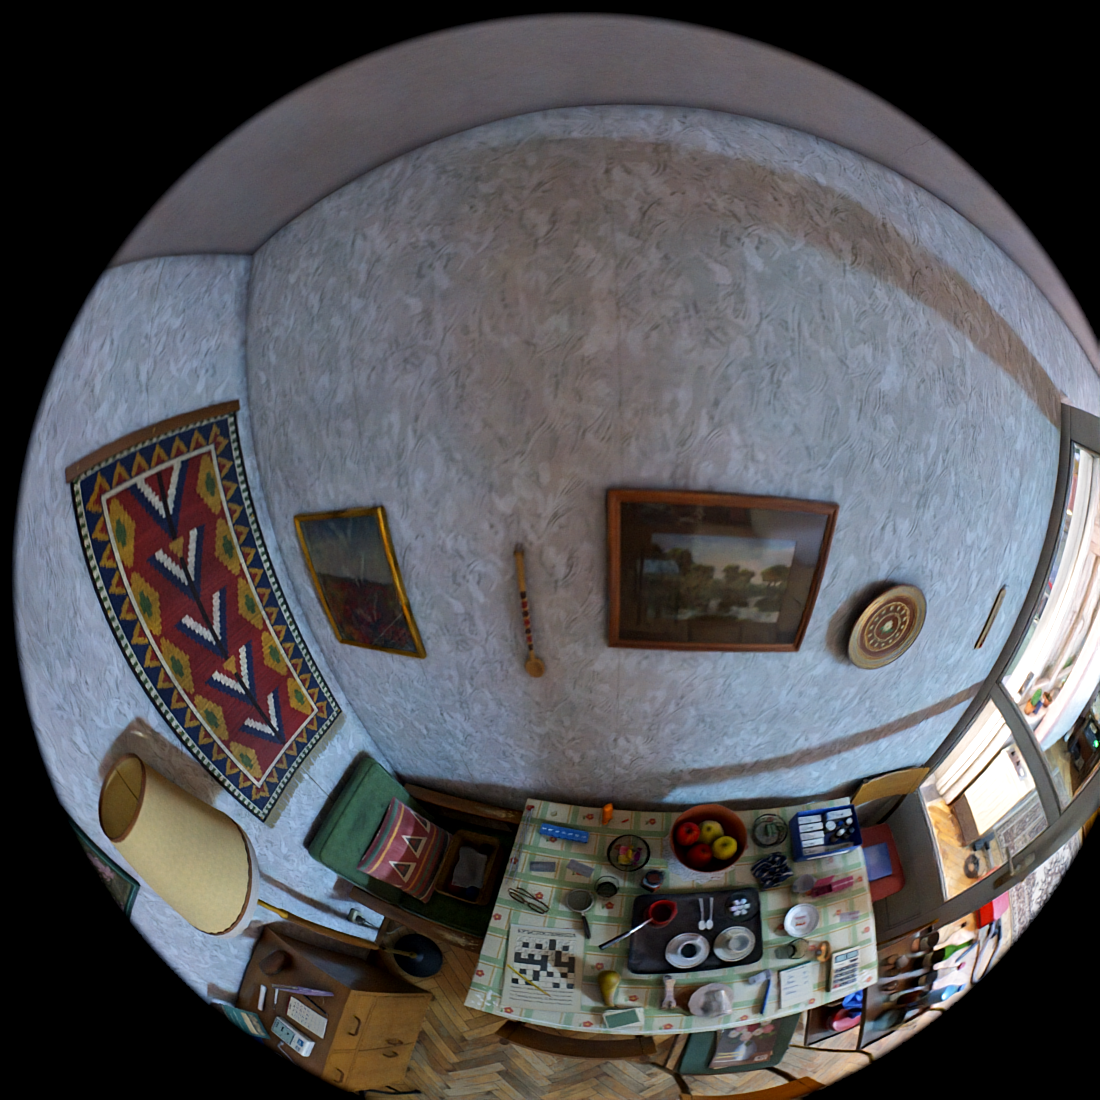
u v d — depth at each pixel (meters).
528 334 0.484
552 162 0.302
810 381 0.440
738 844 0.798
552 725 0.913
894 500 0.491
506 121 0.231
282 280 0.420
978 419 0.347
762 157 0.223
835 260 0.313
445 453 0.603
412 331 0.495
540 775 1.064
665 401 0.507
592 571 0.671
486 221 0.379
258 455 0.662
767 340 0.425
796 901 0.603
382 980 0.509
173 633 0.428
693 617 0.669
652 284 0.416
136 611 0.316
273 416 0.603
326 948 0.537
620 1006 0.403
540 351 0.496
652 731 0.865
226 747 0.535
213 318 0.358
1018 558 0.429
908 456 0.445
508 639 0.787
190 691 0.457
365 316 0.481
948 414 0.375
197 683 0.485
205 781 0.430
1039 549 0.384
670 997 0.401
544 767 1.032
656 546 0.613
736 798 0.999
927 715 0.719
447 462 0.611
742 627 0.661
